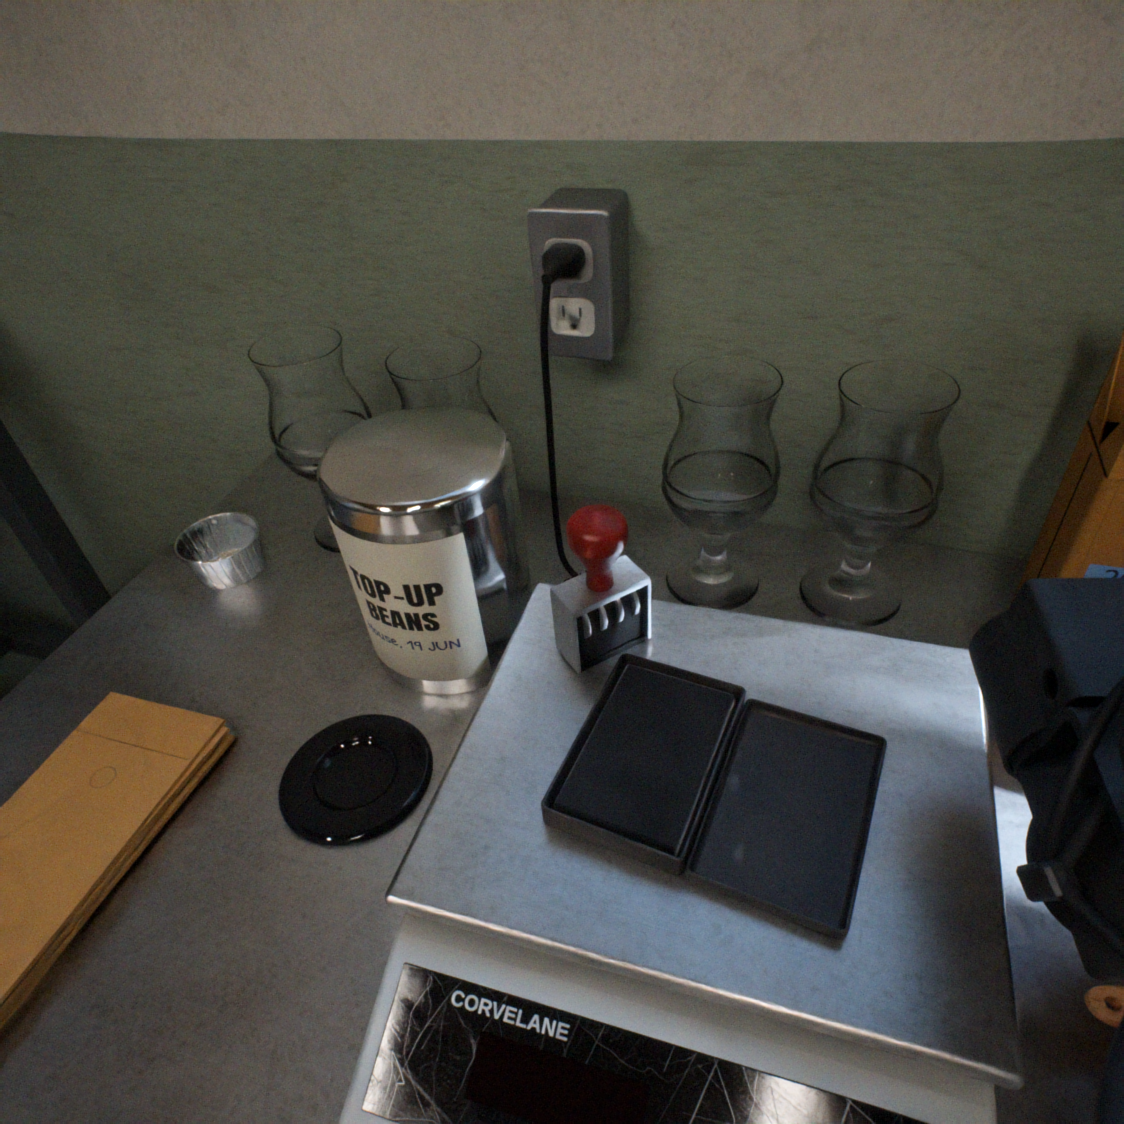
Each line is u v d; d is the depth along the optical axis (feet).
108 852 1.566
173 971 1.439
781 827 1.244
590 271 1.771
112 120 2.130
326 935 1.467
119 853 1.567
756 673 1.493
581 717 1.444
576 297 1.826
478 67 1.743
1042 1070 1.229
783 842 1.225
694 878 1.179
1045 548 1.710
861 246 1.724
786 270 1.808
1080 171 1.515
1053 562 1.644
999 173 1.556
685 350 2.013
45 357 2.848
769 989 1.080
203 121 2.043
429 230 2.034
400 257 2.112
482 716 1.464
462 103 1.804
